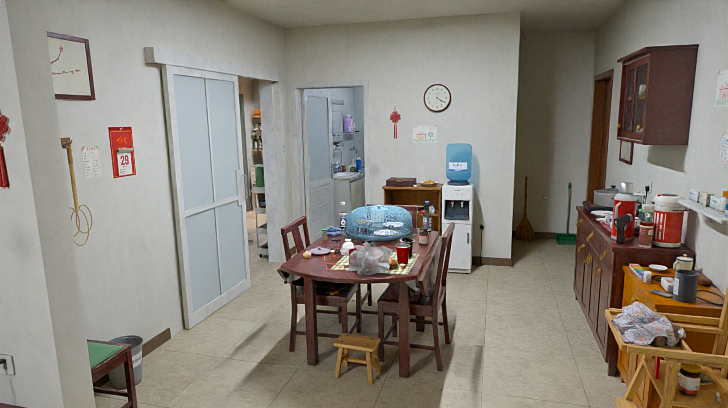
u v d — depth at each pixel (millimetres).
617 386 2922
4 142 1798
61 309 1940
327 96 6377
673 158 3173
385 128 5385
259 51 4922
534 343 3491
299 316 4043
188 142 3753
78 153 2821
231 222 4408
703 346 2275
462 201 4915
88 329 2931
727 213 2217
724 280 2428
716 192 2545
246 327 3847
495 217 5233
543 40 6010
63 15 2696
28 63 1771
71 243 1977
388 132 5384
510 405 2751
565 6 4637
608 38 5160
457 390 2910
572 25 5640
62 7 2688
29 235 1848
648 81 2935
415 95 5231
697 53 2844
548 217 6373
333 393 2903
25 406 2027
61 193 1924
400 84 5253
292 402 2818
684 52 2858
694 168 2835
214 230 4142
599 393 2853
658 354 1864
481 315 3996
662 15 3475
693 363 1849
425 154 5316
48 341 1922
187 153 3745
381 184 5515
